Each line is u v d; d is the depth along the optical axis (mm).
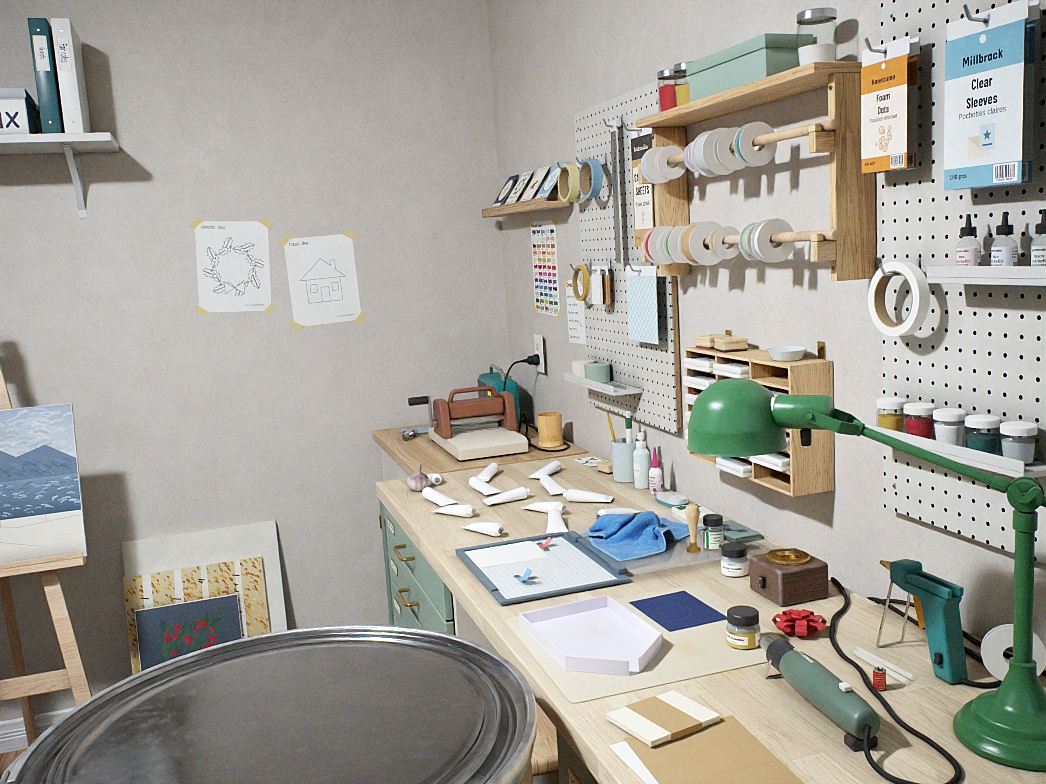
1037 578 1230
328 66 2983
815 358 1623
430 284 3170
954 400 1303
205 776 996
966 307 1265
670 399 2113
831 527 1639
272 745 1050
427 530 1975
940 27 1258
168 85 2842
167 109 2849
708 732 1104
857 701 1058
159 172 2862
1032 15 1097
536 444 2756
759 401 1124
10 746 2905
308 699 1154
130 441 2925
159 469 2962
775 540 1777
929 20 1275
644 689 1223
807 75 1405
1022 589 1022
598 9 2314
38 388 2826
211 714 1132
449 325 3207
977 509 1284
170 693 1194
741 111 1769
